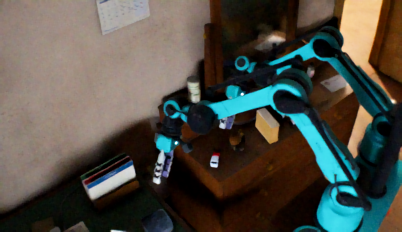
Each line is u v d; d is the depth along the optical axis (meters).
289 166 2.039
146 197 1.686
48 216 1.616
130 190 1.687
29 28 1.299
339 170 1.091
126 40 1.593
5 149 1.482
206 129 1.260
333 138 1.080
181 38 1.774
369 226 1.225
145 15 1.576
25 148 1.544
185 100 1.327
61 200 1.679
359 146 1.487
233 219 1.954
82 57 1.504
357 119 2.996
